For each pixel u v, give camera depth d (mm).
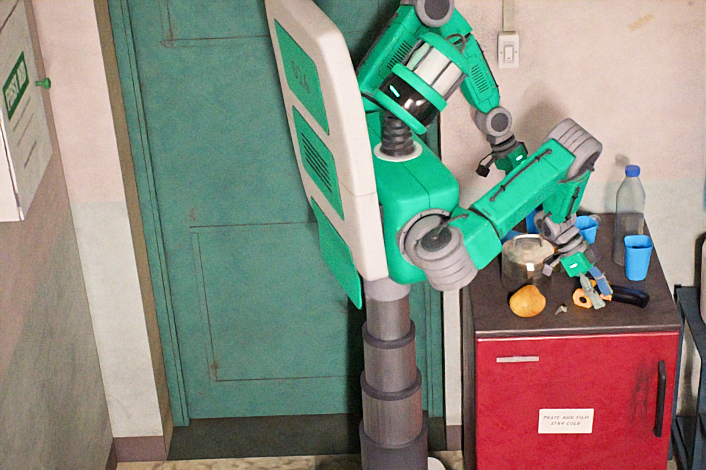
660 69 3394
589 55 3374
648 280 3291
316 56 2470
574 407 3261
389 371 3025
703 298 3483
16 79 2664
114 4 3478
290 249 3892
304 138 2791
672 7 3307
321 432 4155
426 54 2704
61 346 3459
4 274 2986
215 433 4176
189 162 3743
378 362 3019
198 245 3883
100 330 3825
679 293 3657
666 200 3594
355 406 4196
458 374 3903
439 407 4171
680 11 3312
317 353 4088
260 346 4075
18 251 3102
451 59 2695
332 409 4202
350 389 4161
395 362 3013
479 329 3149
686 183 3566
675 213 3615
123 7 3482
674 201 3595
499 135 3232
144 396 3949
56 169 3478
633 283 3283
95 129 3489
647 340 3155
